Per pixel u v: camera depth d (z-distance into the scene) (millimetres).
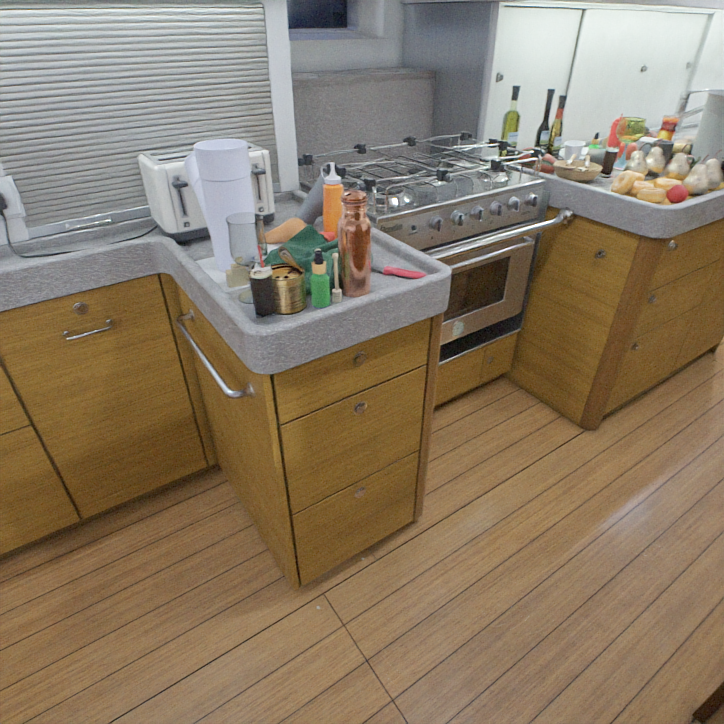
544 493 1809
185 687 1280
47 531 1567
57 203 1313
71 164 1289
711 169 1757
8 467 1397
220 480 1860
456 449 1994
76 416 1441
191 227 1330
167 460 1704
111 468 1592
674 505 1761
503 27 1838
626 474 1883
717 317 2298
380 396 1221
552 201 1841
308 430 1132
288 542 1294
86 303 1308
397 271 1180
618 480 1859
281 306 1024
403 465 1431
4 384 1286
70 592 1491
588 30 2057
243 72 1418
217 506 1761
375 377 1176
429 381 1307
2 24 1086
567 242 1862
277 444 1097
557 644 1370
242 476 1511
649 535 1659
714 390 2307
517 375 2313
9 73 1133
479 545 1632
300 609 1454
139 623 1416
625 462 1934
